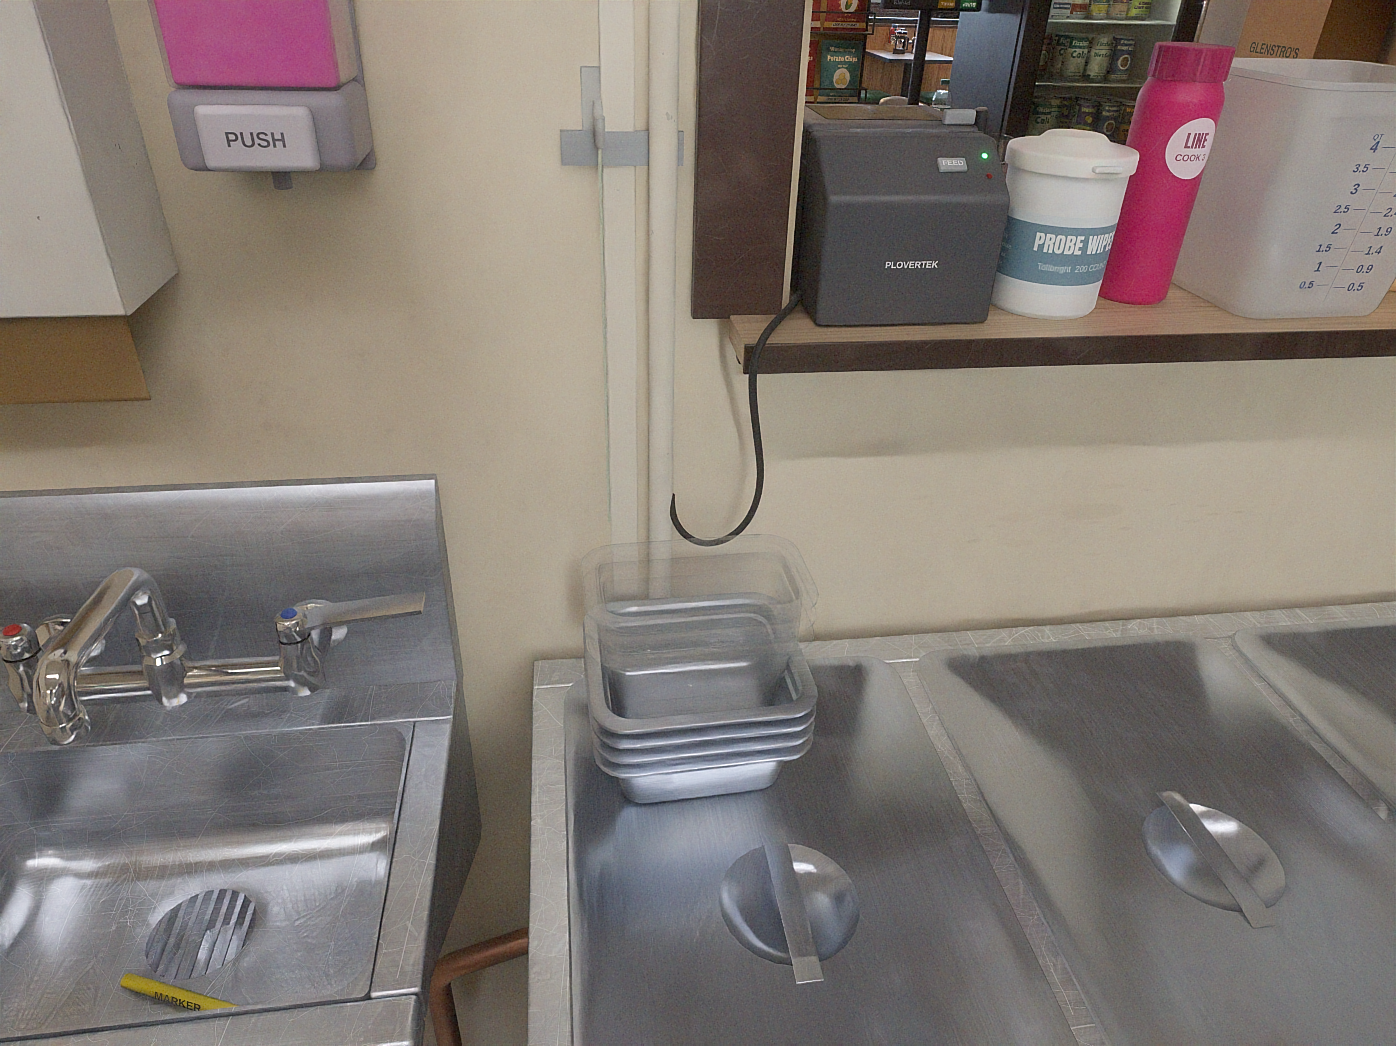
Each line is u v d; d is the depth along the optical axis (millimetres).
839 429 851
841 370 727
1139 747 837
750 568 918
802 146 751
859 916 681
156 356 729
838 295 729
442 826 750
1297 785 804
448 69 656
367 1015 607
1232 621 1002
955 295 743
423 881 694
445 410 787
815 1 2798
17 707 831
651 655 825
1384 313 820
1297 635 979
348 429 783
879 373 828
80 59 568
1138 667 932
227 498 780
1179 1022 620
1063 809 773
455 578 875
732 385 813
